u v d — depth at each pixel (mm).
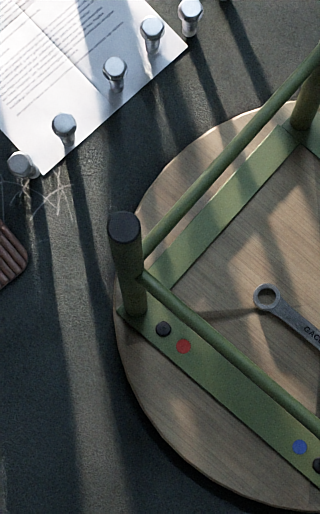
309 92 1163
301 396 1265
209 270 1279
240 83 1319
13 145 1312
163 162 1310
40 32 1325
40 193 1307
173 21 1327
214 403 1265
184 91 1318
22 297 1295
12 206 1305
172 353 1266
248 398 1261
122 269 957
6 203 1305
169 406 1264
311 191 1288
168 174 1290
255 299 1268
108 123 1315
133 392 1284
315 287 1277
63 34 1324
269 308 1267
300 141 1290
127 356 1270
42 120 1314
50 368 1287
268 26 1326
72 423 1280
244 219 1285
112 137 1313
